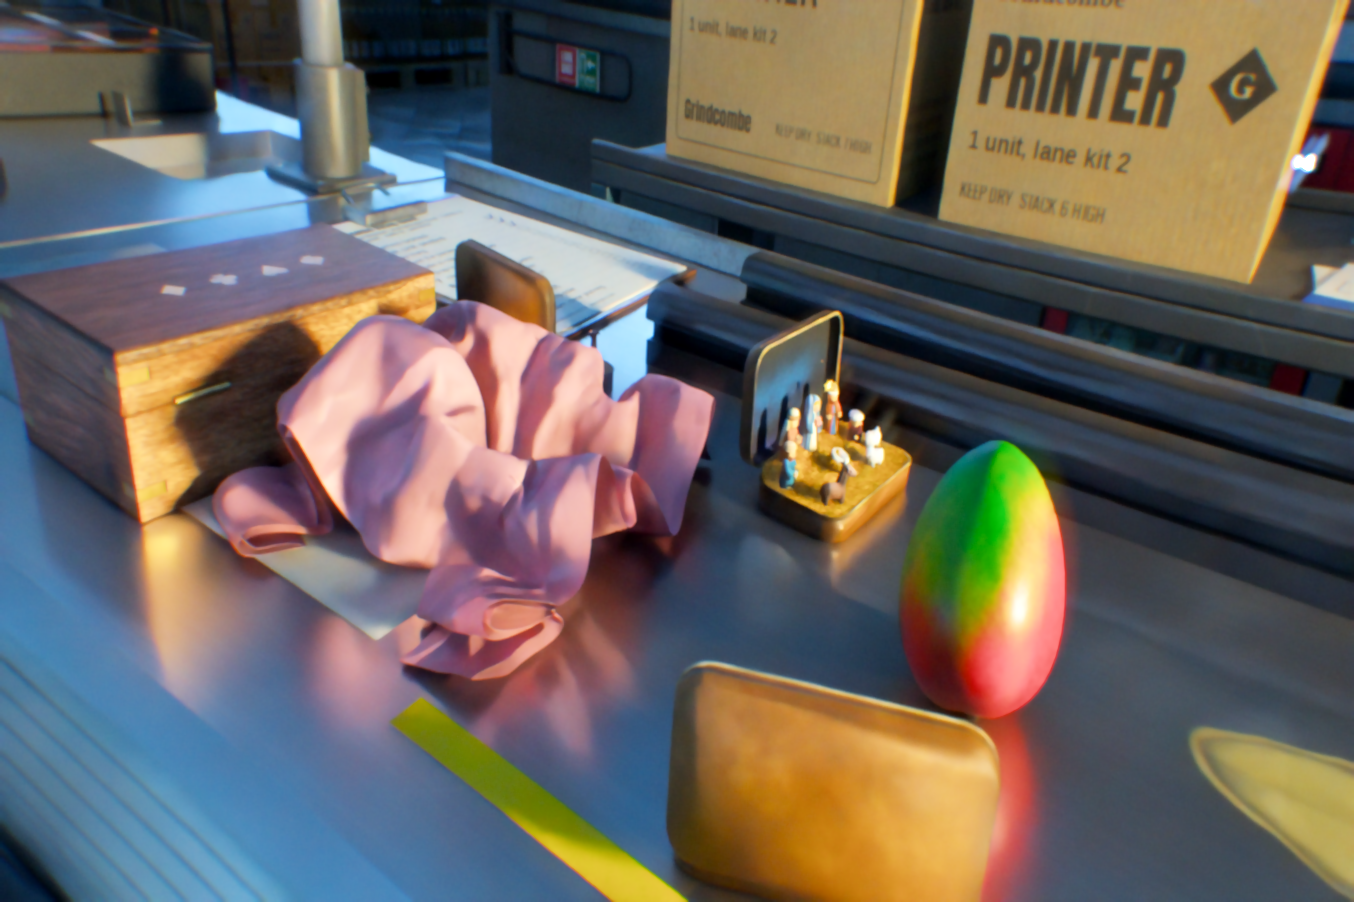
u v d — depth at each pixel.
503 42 3.929
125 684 0.337
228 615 0.407
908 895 0.284
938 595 0.361
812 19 0.982
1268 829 0.362
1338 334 0.710
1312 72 0.766
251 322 0.478
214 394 0.471
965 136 0.918
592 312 0.737
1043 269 0.809
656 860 0.318
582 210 0.955
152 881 0.300
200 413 0.467
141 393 0.443
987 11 0.883
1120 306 0.783
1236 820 0.364
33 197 0.847
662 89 3.566
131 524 0.458
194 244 0.793
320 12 0.952
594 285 0.792
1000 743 0.382
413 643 0.400
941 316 0.665
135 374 0.439
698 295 0.660
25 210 0.816
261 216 0.876
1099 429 0.525
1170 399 0.583
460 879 0.307
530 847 0.319
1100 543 0.520
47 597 0.373
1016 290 0.826
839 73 0.977
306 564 0.440
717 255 0.870
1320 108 2.426
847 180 0.999
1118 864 0.339
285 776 0.338
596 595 0.438
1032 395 0.557
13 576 0.382
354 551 0.451
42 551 0.436
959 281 0.853
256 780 0.305
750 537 0.492
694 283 0.840
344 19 6.668
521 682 0.385
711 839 0.292
